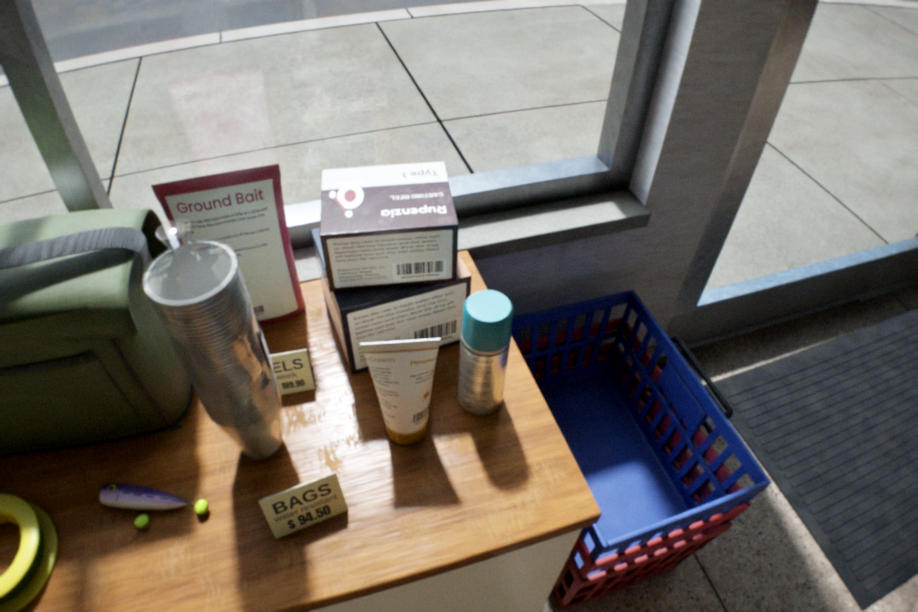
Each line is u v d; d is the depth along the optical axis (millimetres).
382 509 561
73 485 564
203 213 600
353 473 587
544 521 553
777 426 1201
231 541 533
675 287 1104
